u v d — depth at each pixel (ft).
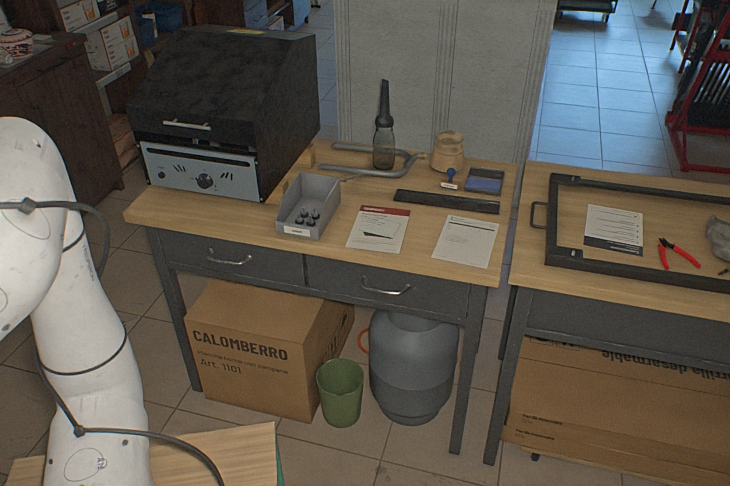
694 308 4.535
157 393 7.451
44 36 9.363
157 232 5.904
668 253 5.022
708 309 4.506
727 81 11.674
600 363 6.543
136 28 11.418
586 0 20.030
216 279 7.035
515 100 9.504
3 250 1.684
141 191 11.227
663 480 6.066
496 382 7.564
